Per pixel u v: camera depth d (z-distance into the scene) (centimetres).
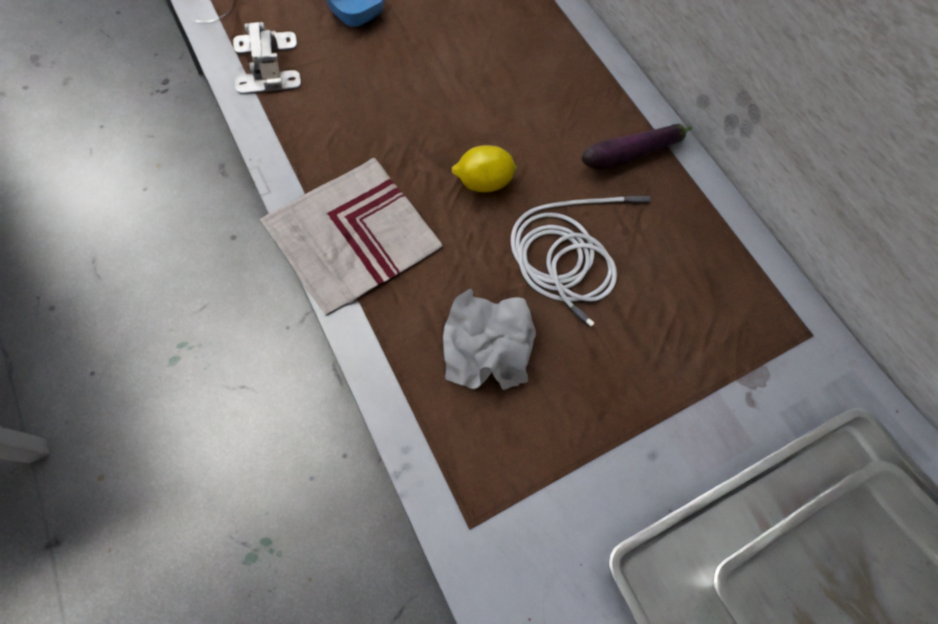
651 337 88.4
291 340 177.0
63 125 200.4
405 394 81.8
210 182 196.4
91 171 194.3
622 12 108.9
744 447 83.1
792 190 91.1
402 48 107.2
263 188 93.3
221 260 185.5
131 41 217.3
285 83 101.1
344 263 88.6
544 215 94.8
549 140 101.6
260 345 175.6
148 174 195.6
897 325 84.7
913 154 73.9
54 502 154.5
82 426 162.4
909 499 77.9
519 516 76.9
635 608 70.5
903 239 78.9
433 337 85.5
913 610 76.1
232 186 196.5
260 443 164.5
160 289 180.0
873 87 74.7
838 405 86.8
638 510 78.5
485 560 74.5
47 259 180.9
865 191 80.7
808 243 92.5
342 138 98.2
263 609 148.6
